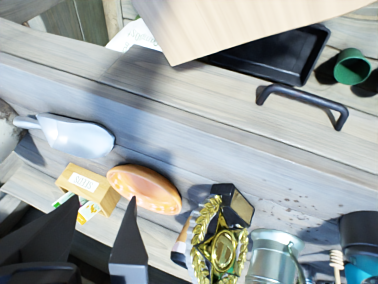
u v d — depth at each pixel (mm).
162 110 307
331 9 159
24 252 132
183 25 213
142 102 313
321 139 297
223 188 362
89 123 351
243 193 371
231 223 383
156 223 704
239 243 370
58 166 640
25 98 403
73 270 116
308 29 720
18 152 715
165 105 313
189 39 222
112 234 674
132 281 123
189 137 310
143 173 402
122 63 359
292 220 381
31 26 930
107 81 333
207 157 330
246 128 300
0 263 121
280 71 864
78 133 407
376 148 295
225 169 337
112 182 483
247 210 372
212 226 333
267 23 185
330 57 761
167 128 313
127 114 322
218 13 193
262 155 283
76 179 544
